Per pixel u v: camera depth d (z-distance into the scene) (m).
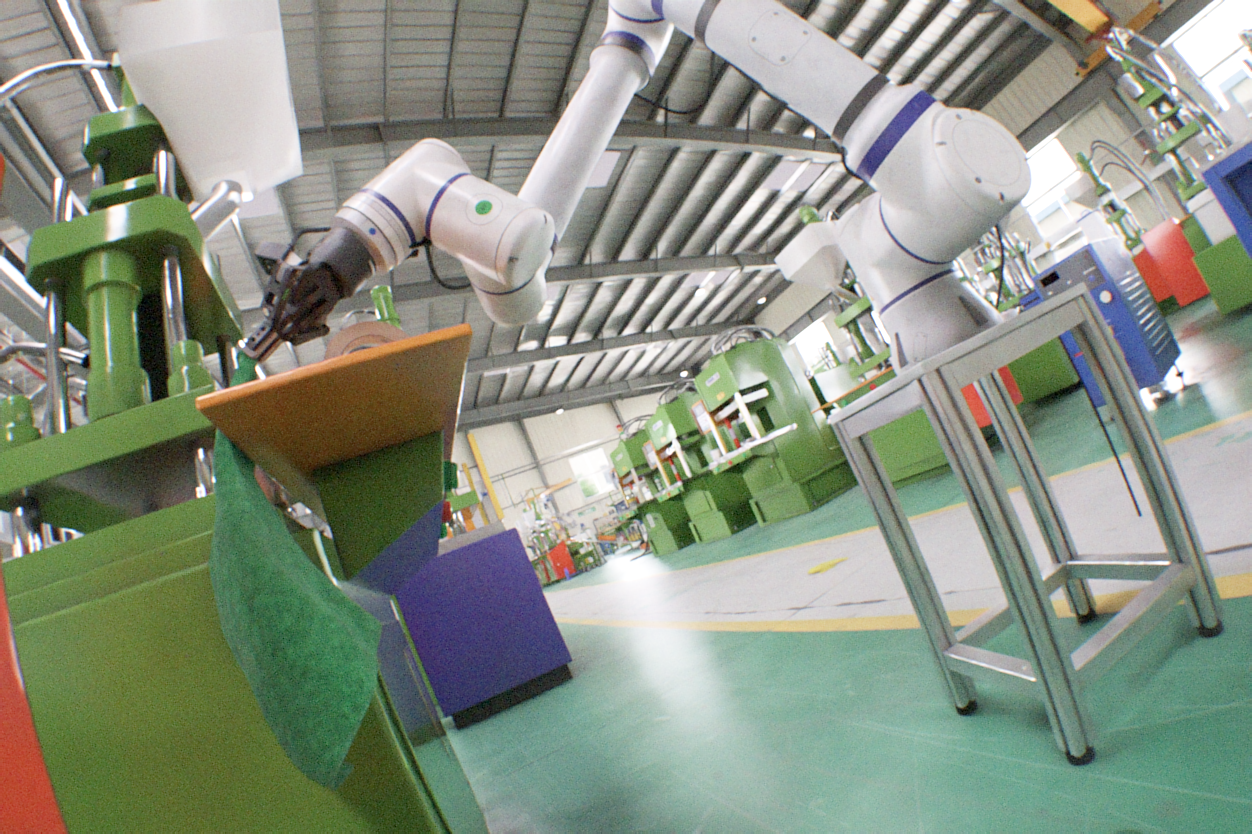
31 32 4.004
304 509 14.474
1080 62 8.600
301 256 10.364
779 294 20.739
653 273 15.133
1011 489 2.061
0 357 0.568
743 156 12.136
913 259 0.740
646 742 1.354
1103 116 9.273
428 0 6.262
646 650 2.459
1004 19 8.822
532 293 0.729
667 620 2.975
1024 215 11.424
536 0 6.861
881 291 0.818
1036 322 0.661
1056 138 10.402
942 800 0.623
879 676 1.128
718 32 0.699
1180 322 3.632
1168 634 0.646
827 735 0.982
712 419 5.756
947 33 9.292
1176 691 0.529
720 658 1.851
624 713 1.673
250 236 9.197
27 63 4.232
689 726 1.350
